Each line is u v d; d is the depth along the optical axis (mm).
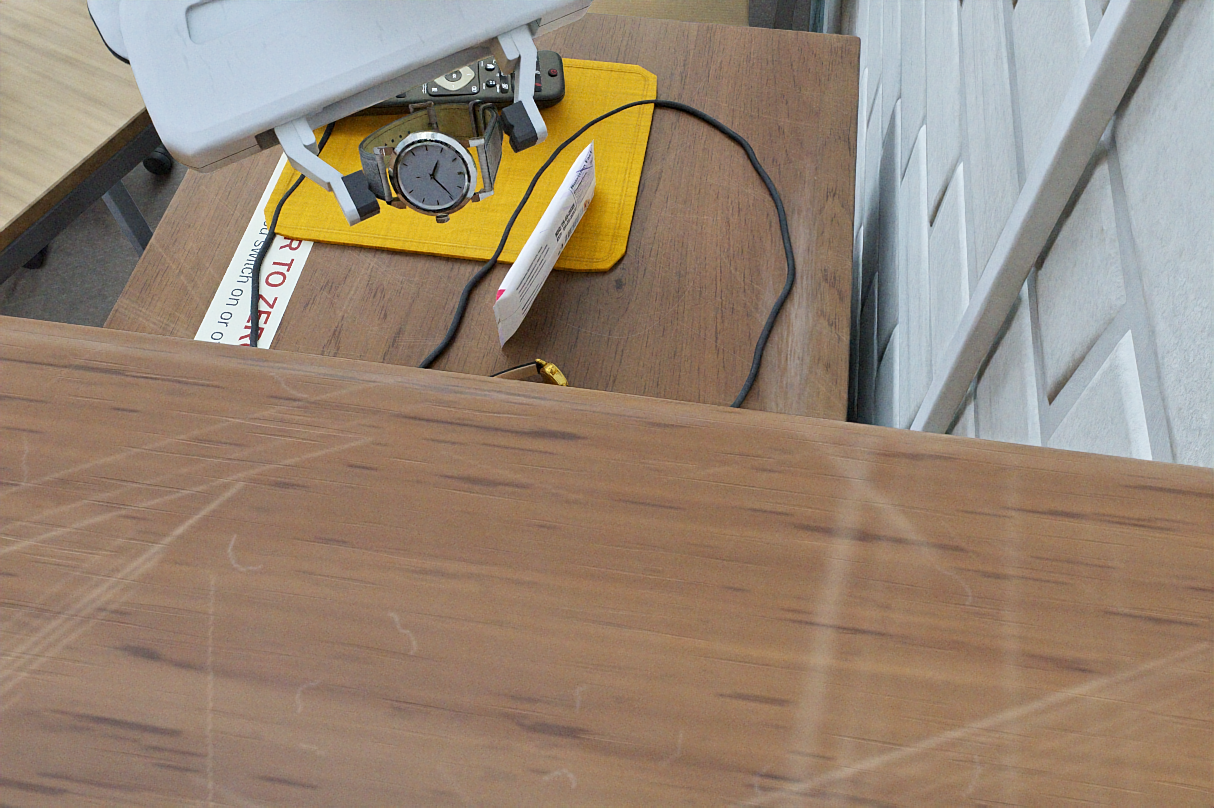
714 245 671
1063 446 326
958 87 570
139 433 105
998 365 414
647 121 732
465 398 107
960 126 552
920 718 88
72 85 839
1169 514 99
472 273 661
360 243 672
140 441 105
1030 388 372
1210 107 254
